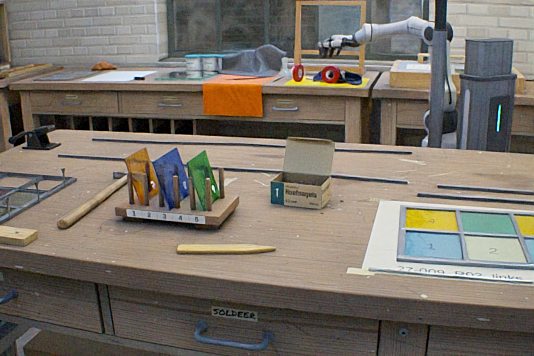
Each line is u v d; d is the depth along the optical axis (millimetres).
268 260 886
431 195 1137
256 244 943
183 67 3473
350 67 2989
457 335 810
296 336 881
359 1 3000
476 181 1225
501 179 1235
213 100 2840
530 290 769
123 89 2956
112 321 978
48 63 3643
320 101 2749
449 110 2274
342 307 797
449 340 816
